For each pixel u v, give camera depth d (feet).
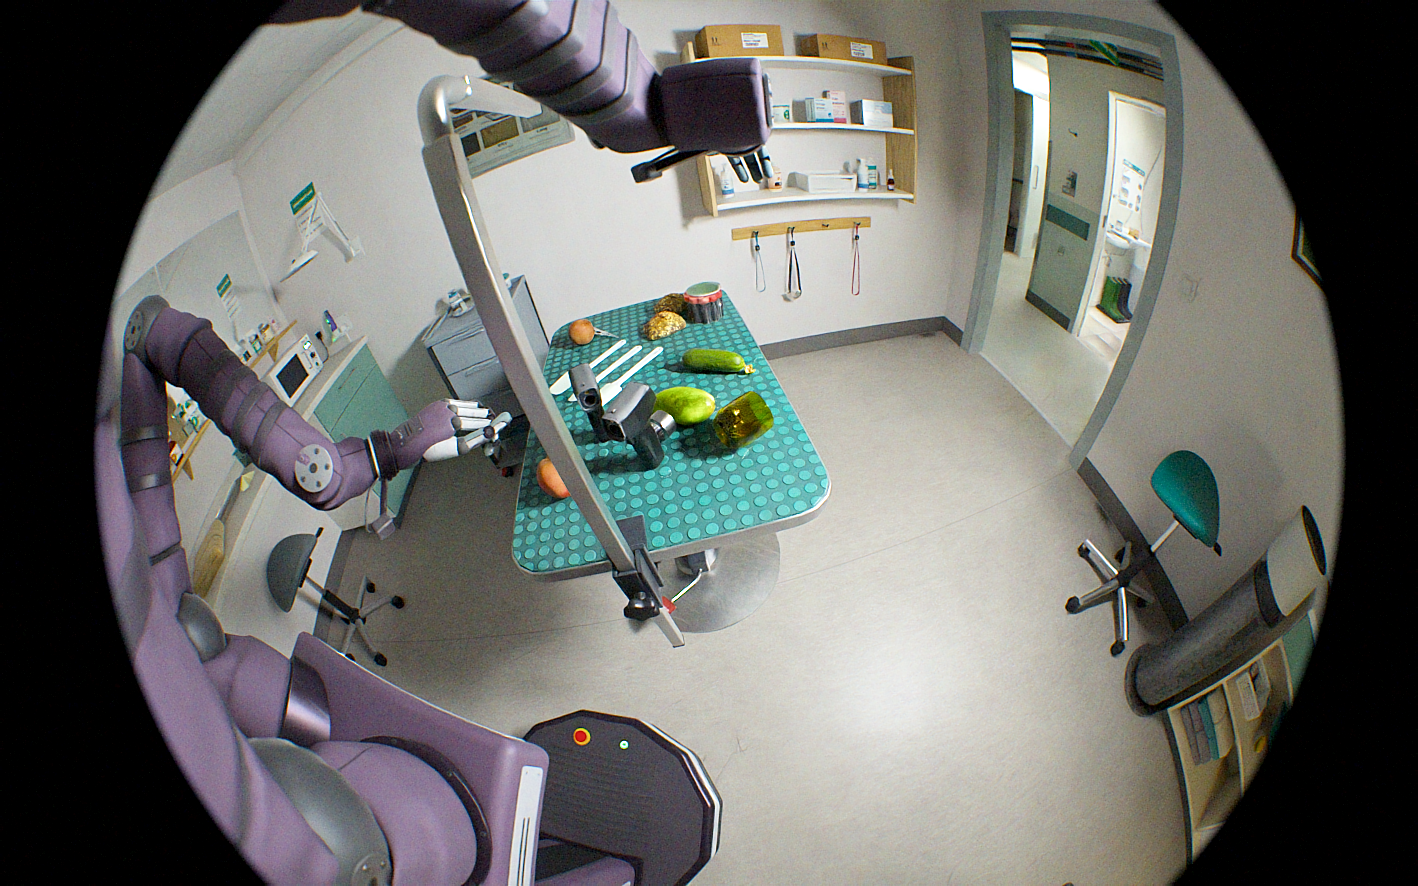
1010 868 1.510
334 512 5.013
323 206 3.218
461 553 5.237
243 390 0.582
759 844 2.466
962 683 3.256
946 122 4.586
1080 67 2.894
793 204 5.564
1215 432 1.932
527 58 0.334
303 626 3.564
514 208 4.663
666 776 2.475
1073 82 3.423
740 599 4.357
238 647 0.512
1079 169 4.952
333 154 2.723
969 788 2.413
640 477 2.318
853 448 5.787
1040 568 3.909
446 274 4.983
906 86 3.693
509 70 0.346
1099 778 1.779
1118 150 4.652
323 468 0.827
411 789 0.461
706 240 5.767
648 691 3.752
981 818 2.115
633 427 1.987
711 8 3.066
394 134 3.083
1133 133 4.040
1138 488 3.435
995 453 5.316
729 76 0.600
